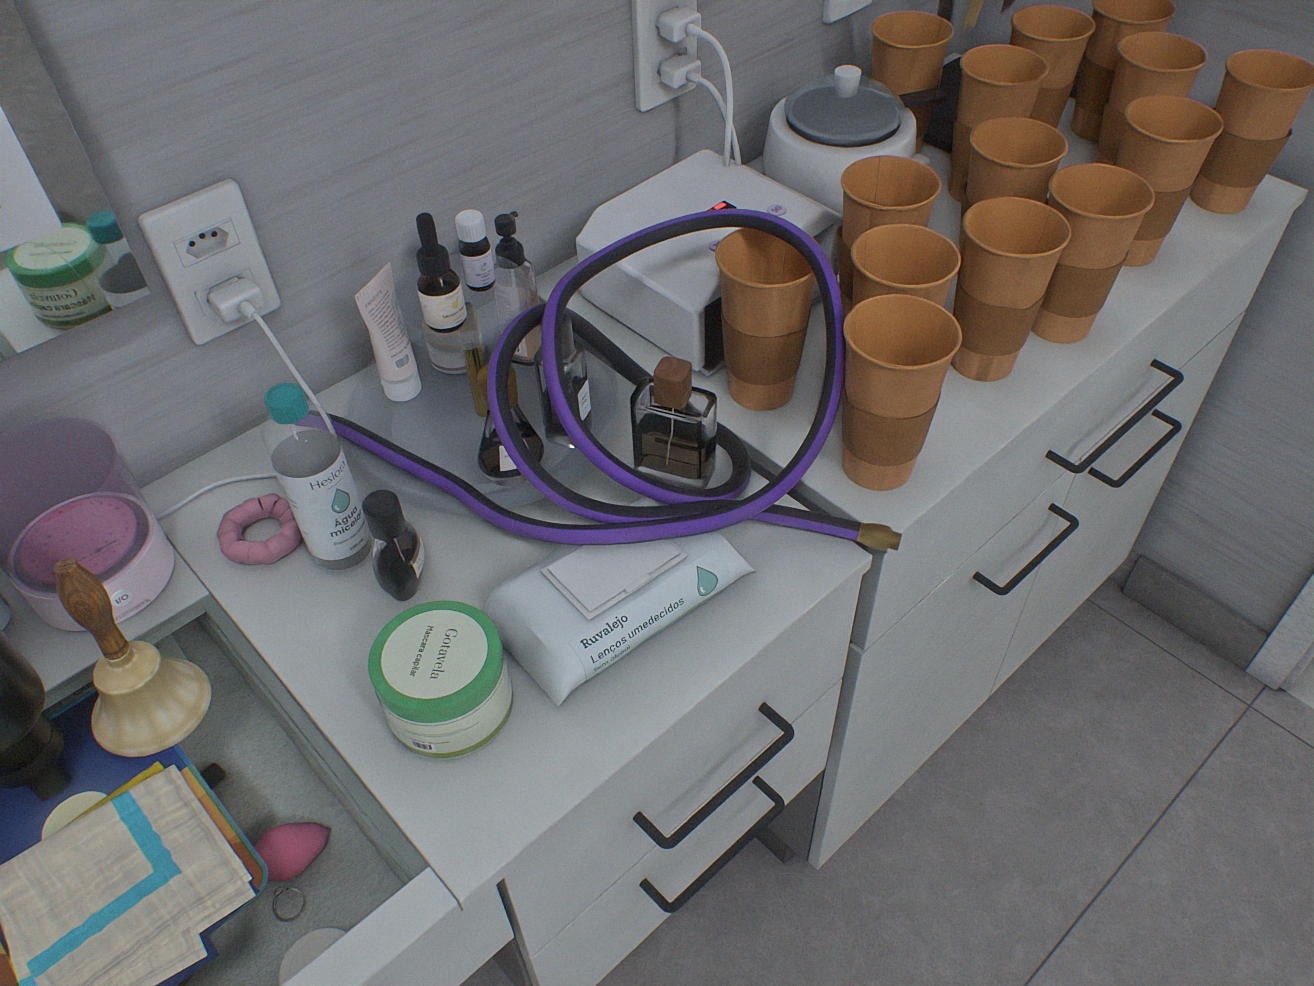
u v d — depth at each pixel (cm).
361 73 85.5
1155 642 169.3
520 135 100.2
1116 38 117.8
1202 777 153.4
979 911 141.1
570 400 80.2
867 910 141.5
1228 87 108.5
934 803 151.6
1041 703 162.2
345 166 89.0
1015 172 97.2
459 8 88.4
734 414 96.8
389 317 90.6
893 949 138.0
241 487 91.9
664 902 89.1
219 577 85.2
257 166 83.6
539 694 77.2
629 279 99.8
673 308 96.9
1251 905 140.9
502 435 78.7
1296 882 142.8
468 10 89.1
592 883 82.6
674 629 80.8
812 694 95.2
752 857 146.8
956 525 97.6
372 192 92.3
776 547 86.1
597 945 91.6
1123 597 175.4
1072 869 144.7
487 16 90.7
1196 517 158.1
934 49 113.6
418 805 71.5
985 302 92.0
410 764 73.6
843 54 127.7
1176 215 106.4
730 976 136.2
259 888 67.8
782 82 122.6
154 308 84.1
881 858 146.3
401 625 73.3
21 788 72.9
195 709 75.9
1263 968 135.5
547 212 108.0
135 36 72.4
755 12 113.2
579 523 88.3
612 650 75.8
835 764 115.7
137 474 91.3
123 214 78.4
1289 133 110.7
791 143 110.1
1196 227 115.1
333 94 84.8
